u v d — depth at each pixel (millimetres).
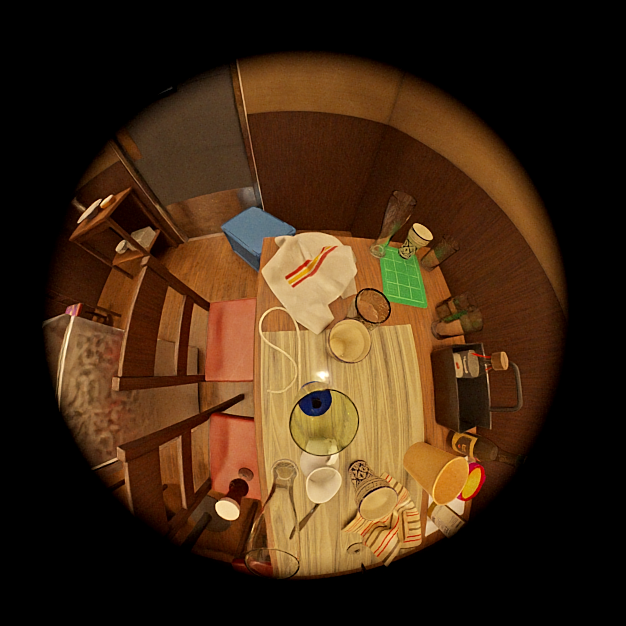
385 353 359
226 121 524
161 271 376
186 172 769
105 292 1180
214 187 960
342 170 898
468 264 370
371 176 900
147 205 864
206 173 828
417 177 499
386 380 336
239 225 1087
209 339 621
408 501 214
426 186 468
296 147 733
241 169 867
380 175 787
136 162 534
